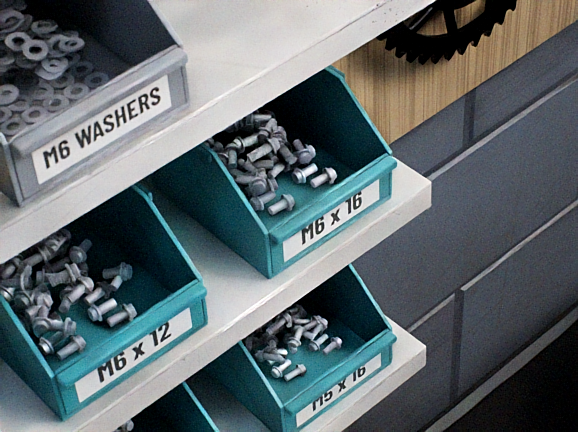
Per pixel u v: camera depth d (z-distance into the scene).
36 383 0.739
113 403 0.747
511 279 1.499
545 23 1.221
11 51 0.668
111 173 0.650
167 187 0.857
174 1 0.740
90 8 0.696
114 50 0.700
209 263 0.822
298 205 0.850
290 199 0.841
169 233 0.758
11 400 0.752
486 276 1.451
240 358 0.907
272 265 0.803
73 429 0.735
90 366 0.716
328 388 0.908
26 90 0.682
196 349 0.777
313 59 0.715
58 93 0.679
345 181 0.811
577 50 1.337
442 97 1.163
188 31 0.719
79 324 0.786
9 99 0.650
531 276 1.532
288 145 0.857
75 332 0.781
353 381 0.943
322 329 0.984
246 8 0.732
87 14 0.702
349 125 0.847
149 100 0.648
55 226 0.641
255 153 0.834
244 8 0.732
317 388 0.906
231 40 0.711
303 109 0.881
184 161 0.817
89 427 0.743
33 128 0.604
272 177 0.841
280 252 0.801
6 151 0.599
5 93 0.681
